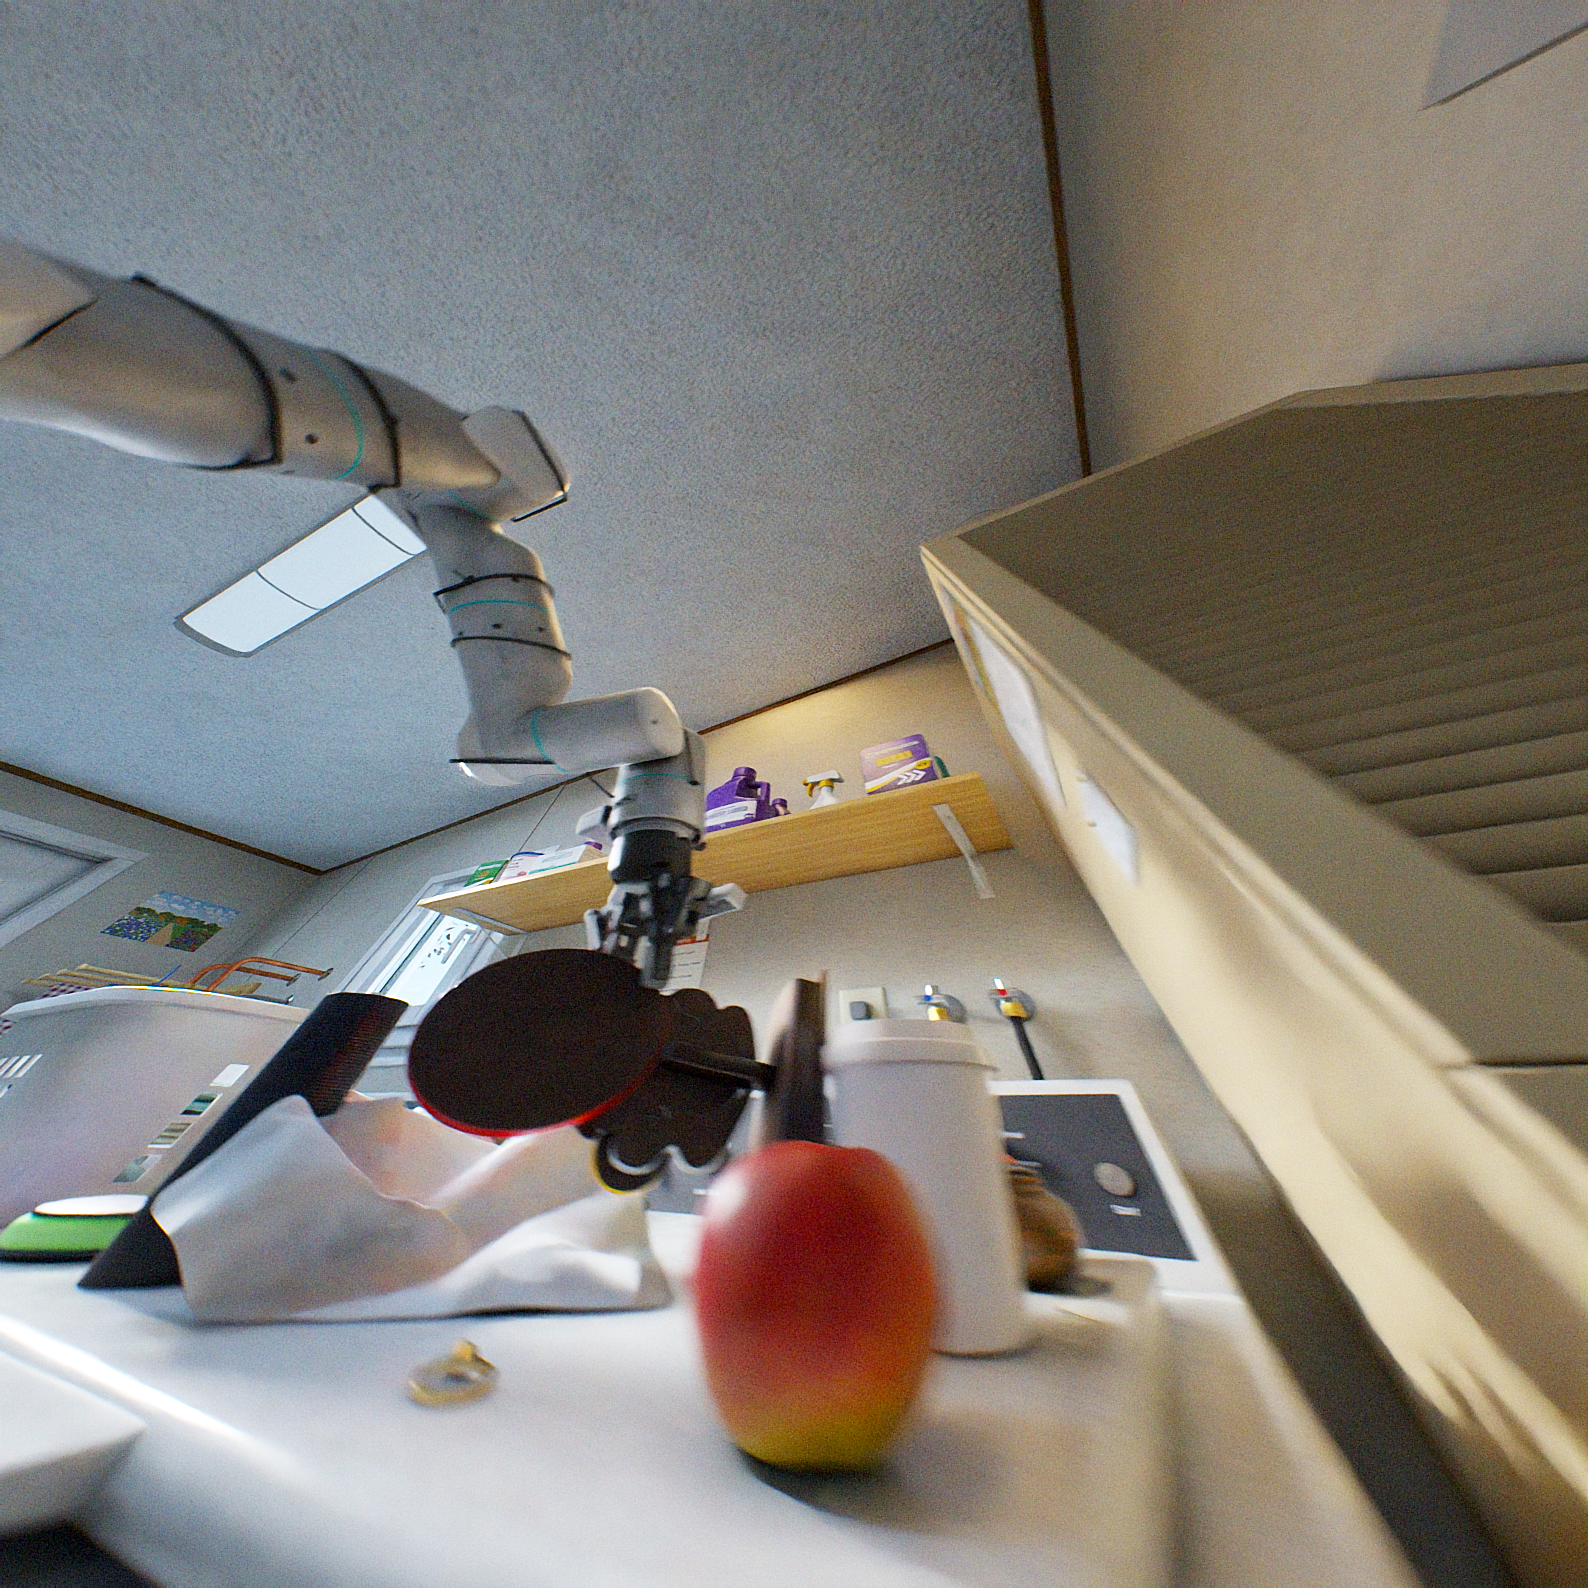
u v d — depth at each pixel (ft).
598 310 3.294
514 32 2.498
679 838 1.533
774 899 3.401
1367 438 1.427
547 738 1.514
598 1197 0.876
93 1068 1.661
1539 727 0.626
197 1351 0.493
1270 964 0.685
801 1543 0.275
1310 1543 0.402
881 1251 0.397
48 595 4.499
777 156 2.849
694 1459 0.346
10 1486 0.338
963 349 3.575
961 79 2.693
